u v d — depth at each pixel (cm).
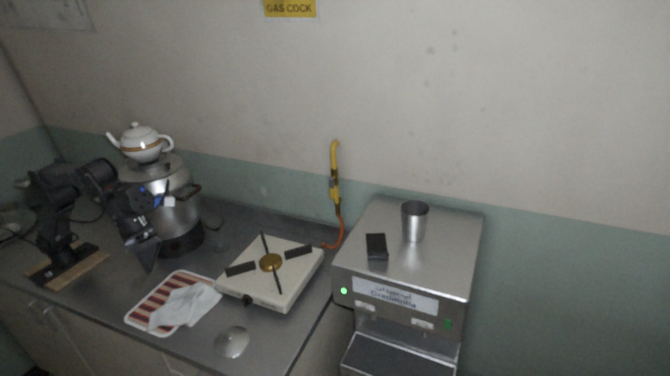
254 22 102.0
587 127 82.0
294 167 122.7
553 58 78.1
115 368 137.7
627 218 88.3
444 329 84.4
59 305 117.1
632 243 90.6
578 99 80.0
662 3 67.7
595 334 107.8
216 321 106.3
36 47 145.5
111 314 111.0
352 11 89.8
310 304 109.4
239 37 106.3
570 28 74.5
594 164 85.2
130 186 88.8
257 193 136.4
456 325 82.2
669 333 98.6
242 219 146.0
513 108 86.0
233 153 131.1
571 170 87.8
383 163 107.8
